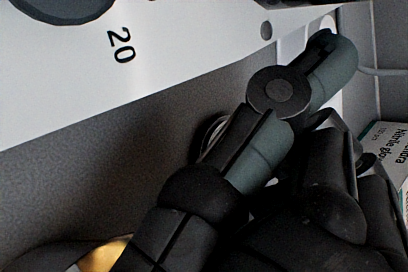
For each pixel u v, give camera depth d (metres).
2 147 0.093
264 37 0.129
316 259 0.087
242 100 0.271
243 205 0.110
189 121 0.236
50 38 0.093
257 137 0.115
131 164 0.208
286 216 0.095
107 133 0.195
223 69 0.253
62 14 0.085
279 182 0.187
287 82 0.124
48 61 0.094
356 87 0.410
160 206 0.111
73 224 0.187
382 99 0.452
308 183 0.108
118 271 0.097
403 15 0.394
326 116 0.143
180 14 0.109
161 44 0.108
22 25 0.089
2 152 0.160
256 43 0.128
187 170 0.112
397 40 0.409
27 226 0.171
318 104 0.129
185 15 0.109
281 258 0.087
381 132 0.423
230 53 0.120
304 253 0.087
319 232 0.091
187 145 0.237
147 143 0.214
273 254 0.087
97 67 0.100
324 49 0.131
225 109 0.259
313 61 0.130
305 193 0.103
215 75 0.248
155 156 0.219
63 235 0.184
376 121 0.446
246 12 0.122
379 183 0.144
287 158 0.159
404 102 0.438
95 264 0.188
